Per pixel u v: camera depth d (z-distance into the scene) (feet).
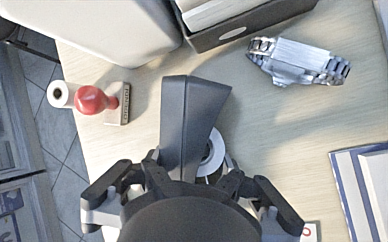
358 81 0.662
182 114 0.617
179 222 0.261
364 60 0.656
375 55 0.648
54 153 4.162
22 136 3.938
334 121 0.685
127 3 0.487
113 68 0.906
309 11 0.693
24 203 3.899
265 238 0.408
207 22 0.617
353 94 0.667
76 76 0.962
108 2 0.465
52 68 4.097
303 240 0.719
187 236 0.239
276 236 0.408
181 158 0.640
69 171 4.075
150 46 0.724
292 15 0.683
